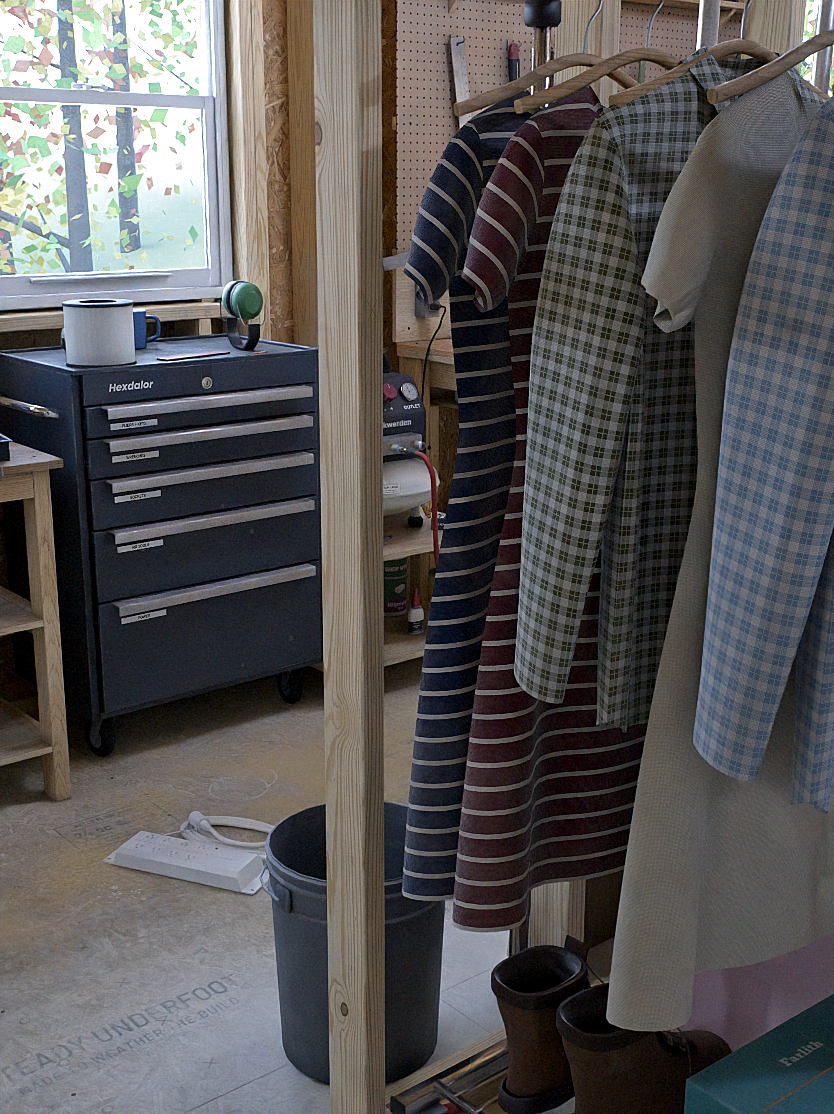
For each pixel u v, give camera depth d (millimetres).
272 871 2162
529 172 1493
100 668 3290
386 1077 2193
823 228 1198
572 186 1413
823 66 2357
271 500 3492
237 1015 2381
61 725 3154
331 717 1887
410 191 4147
